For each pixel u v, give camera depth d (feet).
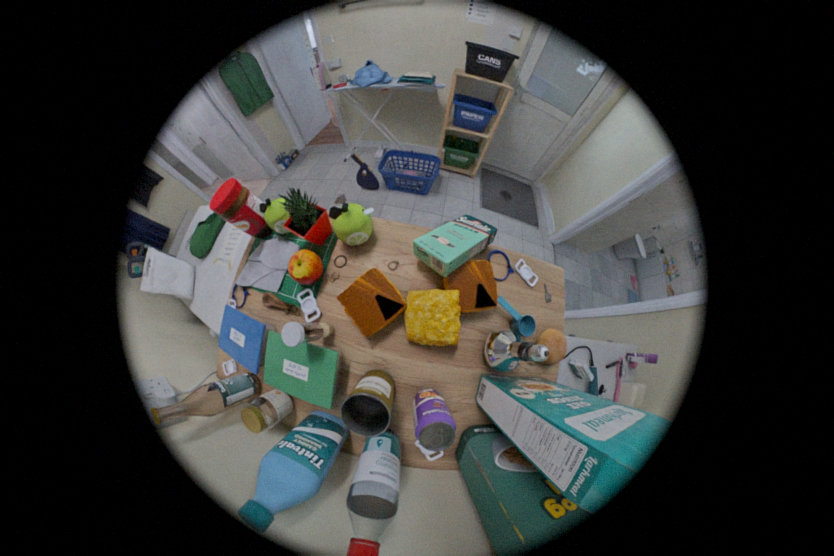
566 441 0.247
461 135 4.330
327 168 5.156
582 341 1.270
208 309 1.156
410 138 4.894
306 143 5.604
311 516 0.236
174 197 1.481
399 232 1.170
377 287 0.907
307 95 3.930
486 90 2.561
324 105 5.186
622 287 4.327
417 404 0.753
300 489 0.276
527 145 3.927
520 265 1.135
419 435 0.542
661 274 2.862
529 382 0.794
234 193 0.663
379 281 0.912
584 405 0.397
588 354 1.231
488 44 1.242
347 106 3.684
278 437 0.667
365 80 2.204
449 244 0.874
